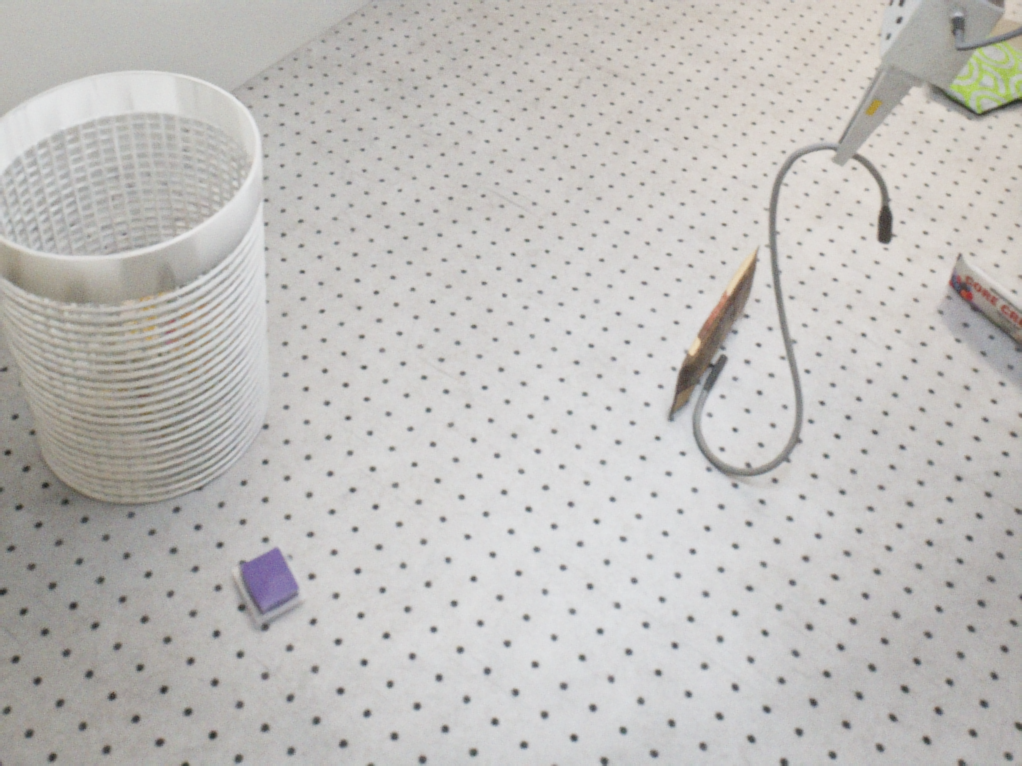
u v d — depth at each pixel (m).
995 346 1.155
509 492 0.999
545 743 0.837
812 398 1.093
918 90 1.491
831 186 1.335
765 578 0.947
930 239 1.273
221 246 0.872
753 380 1.107
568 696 0.865
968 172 1.366
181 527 0.959
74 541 0.945
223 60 1.392
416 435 1.041
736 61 1.524
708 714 0.859
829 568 0.956
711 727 0.851
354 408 1.061
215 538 0.953
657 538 0.971
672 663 0.888
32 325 0.870
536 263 1.217
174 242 0.833
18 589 0.911
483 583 0.932
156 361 0.886
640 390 1.092
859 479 1.025
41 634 0.887
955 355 1.143
